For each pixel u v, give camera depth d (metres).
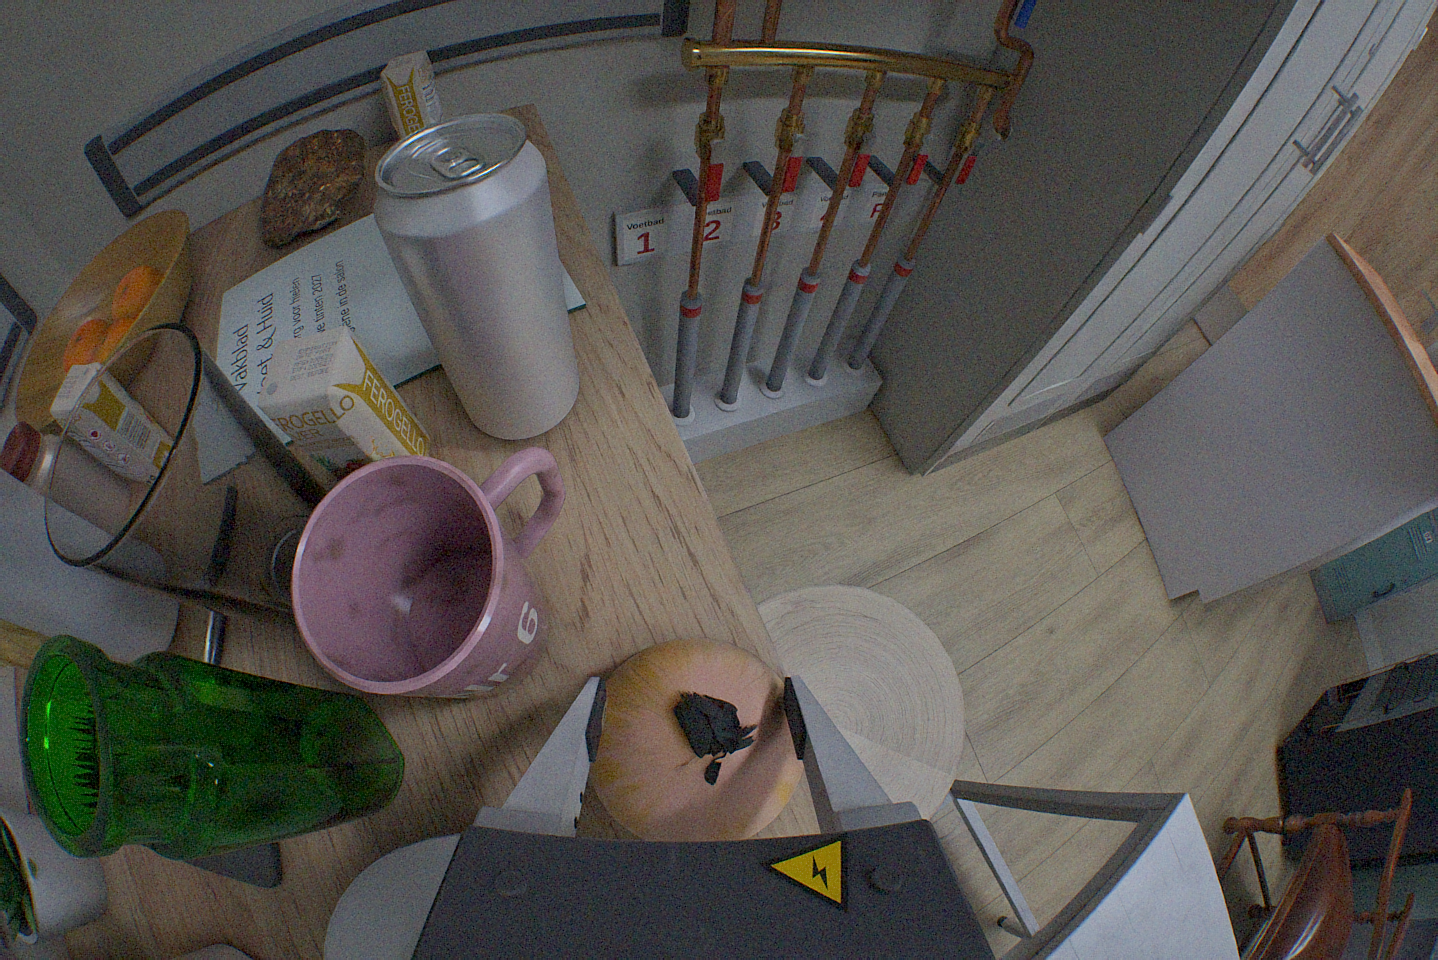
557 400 0.255
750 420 1.031
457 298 0.169
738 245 0.772
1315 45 0.177
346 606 0.167
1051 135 0.527
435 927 0.064
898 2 0.445
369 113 0.367
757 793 0.163
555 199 0.363
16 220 0.151
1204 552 0.970
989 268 0.743
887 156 0.692
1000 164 0.632
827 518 1.089
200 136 0.265
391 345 0.286
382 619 0.194
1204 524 0.967
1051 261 0.625
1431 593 0.734
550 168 0.382
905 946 0.064
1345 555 1.023
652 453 0.278
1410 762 0.383
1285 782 0.853
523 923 0.069
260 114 0.290
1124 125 0.421
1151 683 0.987
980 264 0.758
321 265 0.313
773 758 0.168
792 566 1.037
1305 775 0.748
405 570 0.212
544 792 0.121
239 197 0.353
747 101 0.540
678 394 0.932
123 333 0.219
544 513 0.223
